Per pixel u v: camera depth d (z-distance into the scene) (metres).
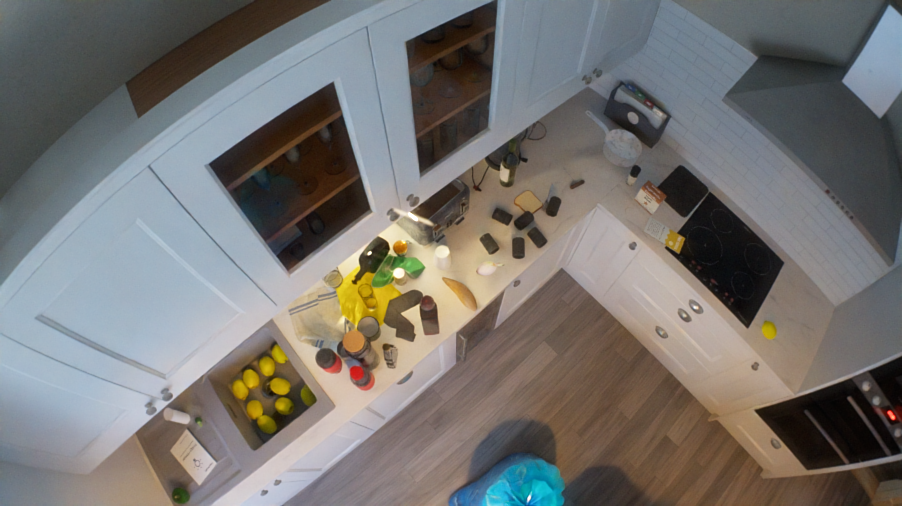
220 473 1.468
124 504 1.116
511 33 1.139
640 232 1.955
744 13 1.352
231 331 1.192
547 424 2.421
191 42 0.815
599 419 2.421
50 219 0.512
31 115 0.610
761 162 1.745
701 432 2.338
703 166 2.082
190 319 1.027
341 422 1.590
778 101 1.174
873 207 1.006
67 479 0.908
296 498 2.216
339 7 0.707
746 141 1.753
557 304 2.762
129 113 0.716
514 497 1.580
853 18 0.937
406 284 1.852
